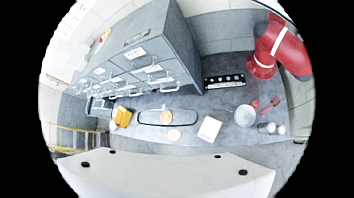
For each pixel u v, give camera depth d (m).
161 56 0.294
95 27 0.431
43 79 0.899
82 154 0.053
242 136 0.480
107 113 1.121
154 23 0.243
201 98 0.634
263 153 0.988
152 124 0.720
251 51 0.575
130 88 0.550
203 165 0.067
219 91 0.601
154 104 0.760
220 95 0.592
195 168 0.062
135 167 0.057
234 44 0.573
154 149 1.623
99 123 2.481
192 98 0.658
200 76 0.623
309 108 0.278
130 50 0.264
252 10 0.317
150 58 0.303
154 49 0.265
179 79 0.434
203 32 0.519
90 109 1.360
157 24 0.235
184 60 0.345
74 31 0.396
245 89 0.539
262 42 0.278
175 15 0.307
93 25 0.412
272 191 0.676
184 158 0.083
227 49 0.628
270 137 0.409
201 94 0.614
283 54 0.214
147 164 0.065
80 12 0.285
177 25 0.315
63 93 1.678
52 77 0.881
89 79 0.432
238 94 0.550
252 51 0.572
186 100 0.670
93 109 1.317
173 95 0.718
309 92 0.277
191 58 0.447
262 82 0.504
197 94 0.652
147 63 0.328
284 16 0.157
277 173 0.773
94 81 0.457
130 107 0.854
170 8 0.269
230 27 0.456
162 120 0.683
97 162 0.050
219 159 0.077
